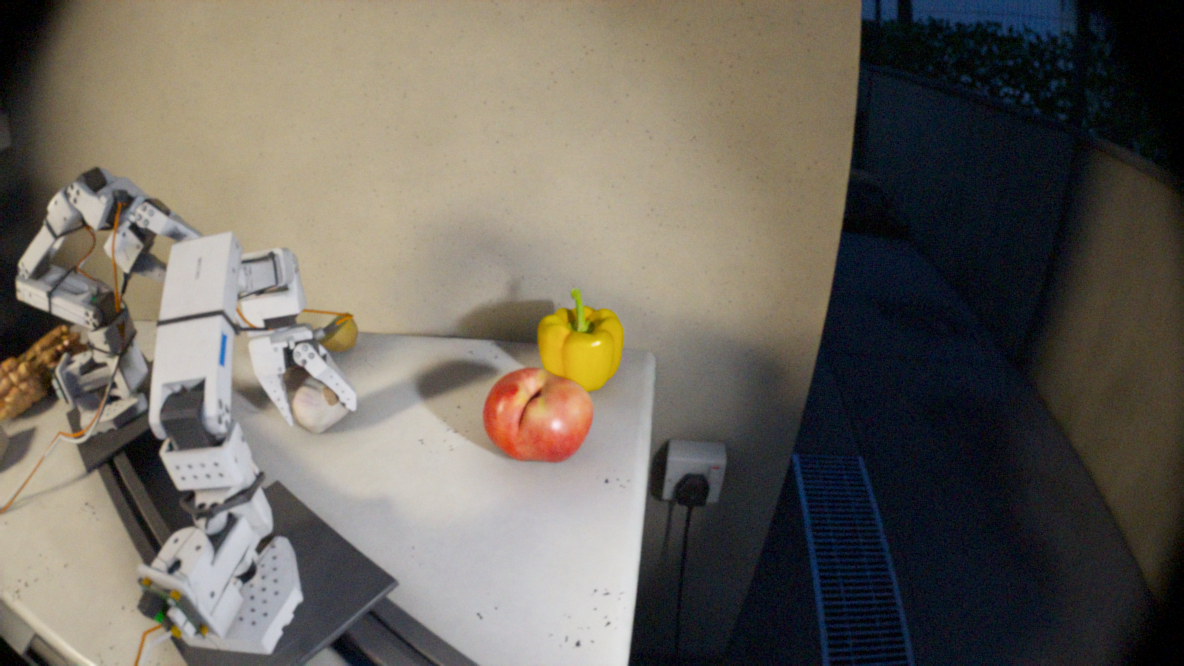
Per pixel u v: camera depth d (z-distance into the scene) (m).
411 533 0.451
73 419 0.491
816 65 0.544
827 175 0.611
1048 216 1.834
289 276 0.471
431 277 0.771
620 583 0.410
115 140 0.709
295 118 0.667
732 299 0.719
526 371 0.509
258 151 0.699
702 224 0.674
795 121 0.585
